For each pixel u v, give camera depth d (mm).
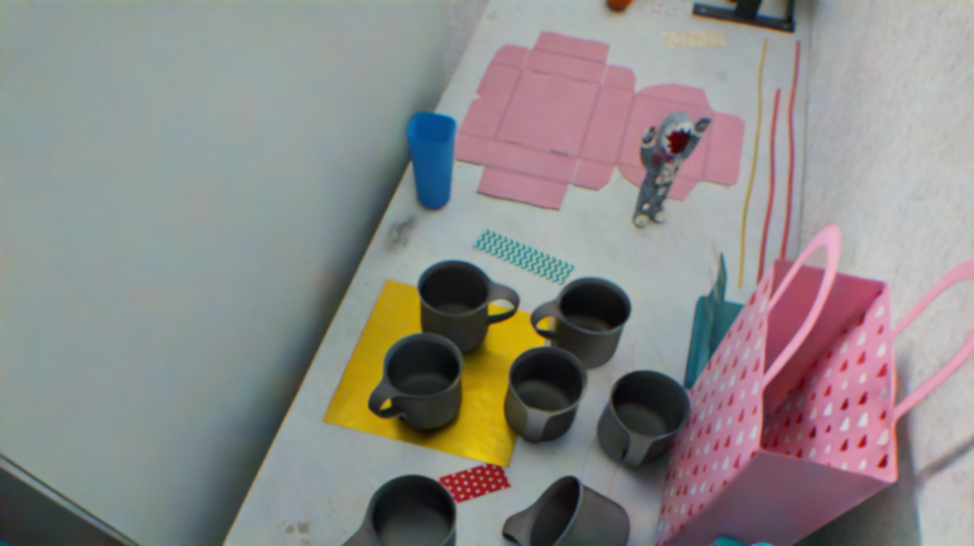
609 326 705
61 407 425
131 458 513
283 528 598
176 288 511
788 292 485
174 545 614
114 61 392
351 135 762
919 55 601
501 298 625
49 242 381
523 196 813
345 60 695
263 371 700
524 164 841
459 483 626
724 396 490
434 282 677
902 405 395
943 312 451
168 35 430
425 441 646
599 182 831
